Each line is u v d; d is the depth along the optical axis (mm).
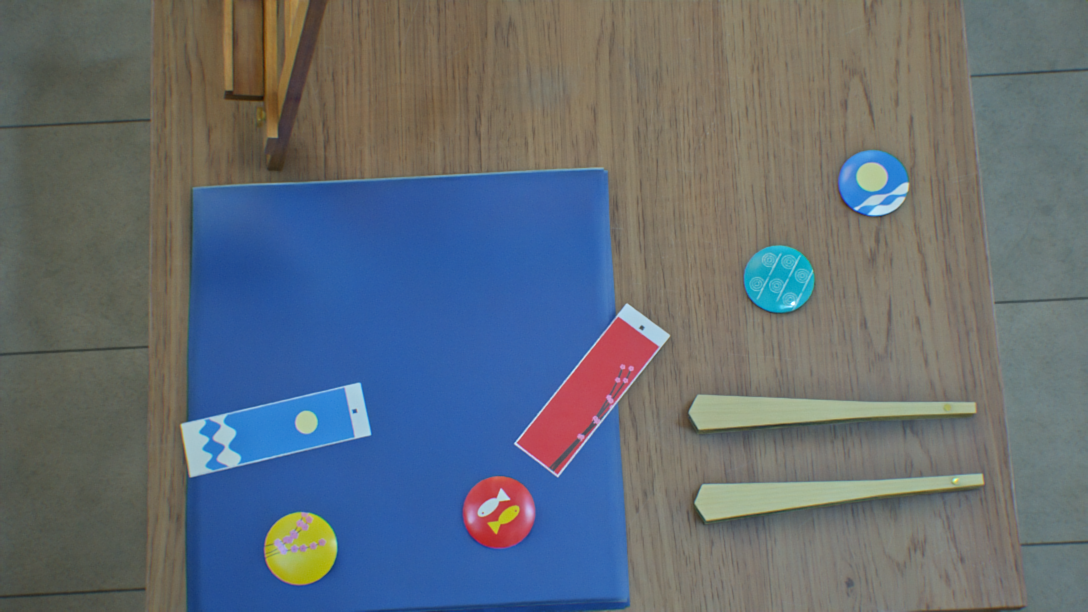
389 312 1589
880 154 1612
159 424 1573
